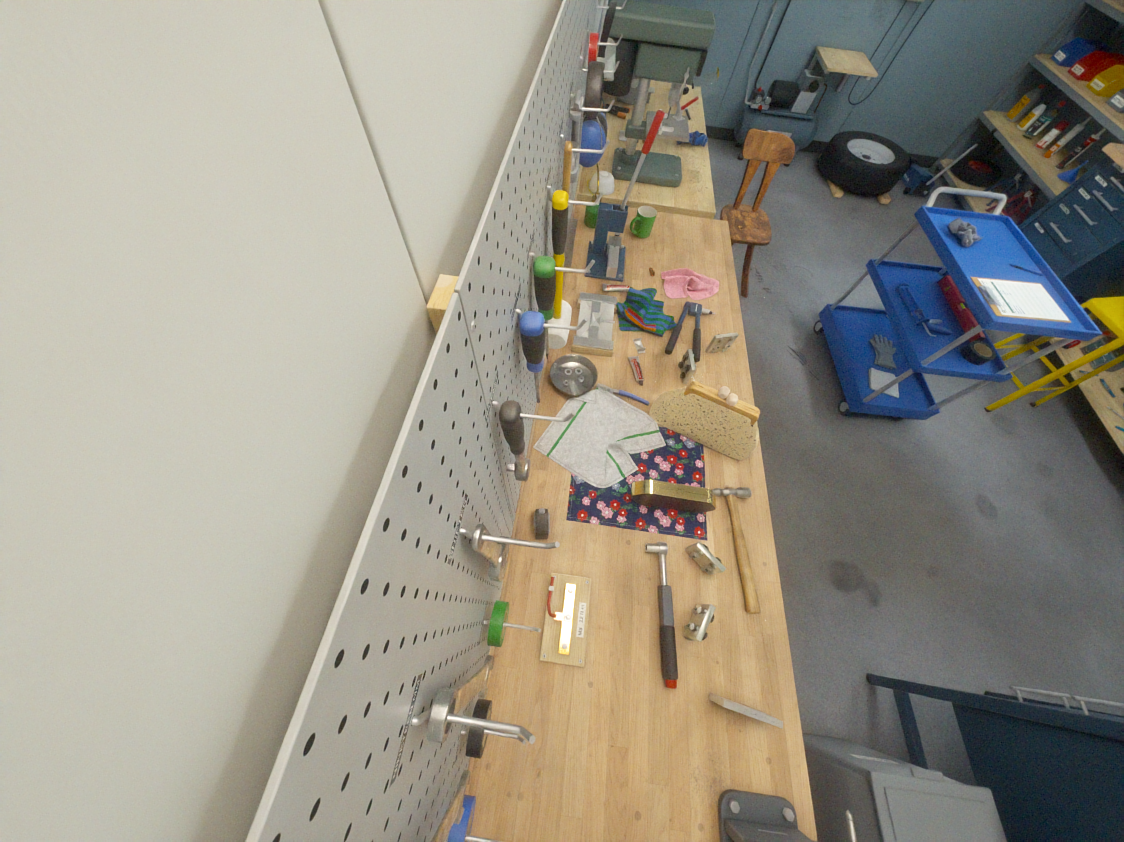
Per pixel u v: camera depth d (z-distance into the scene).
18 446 0.066
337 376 0.154
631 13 1.280
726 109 3.555
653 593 0.894
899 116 3.433
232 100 0.094
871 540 1.895
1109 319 1.852
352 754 0.165
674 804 0.718
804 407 2.262
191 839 0.114
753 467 1.069
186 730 0.107
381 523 0.160
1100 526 2.009
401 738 0.232
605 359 1.223
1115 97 2.487
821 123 3.554
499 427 0.433
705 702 0.798
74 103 0.066
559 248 0.628
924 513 1.982
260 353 0.114
